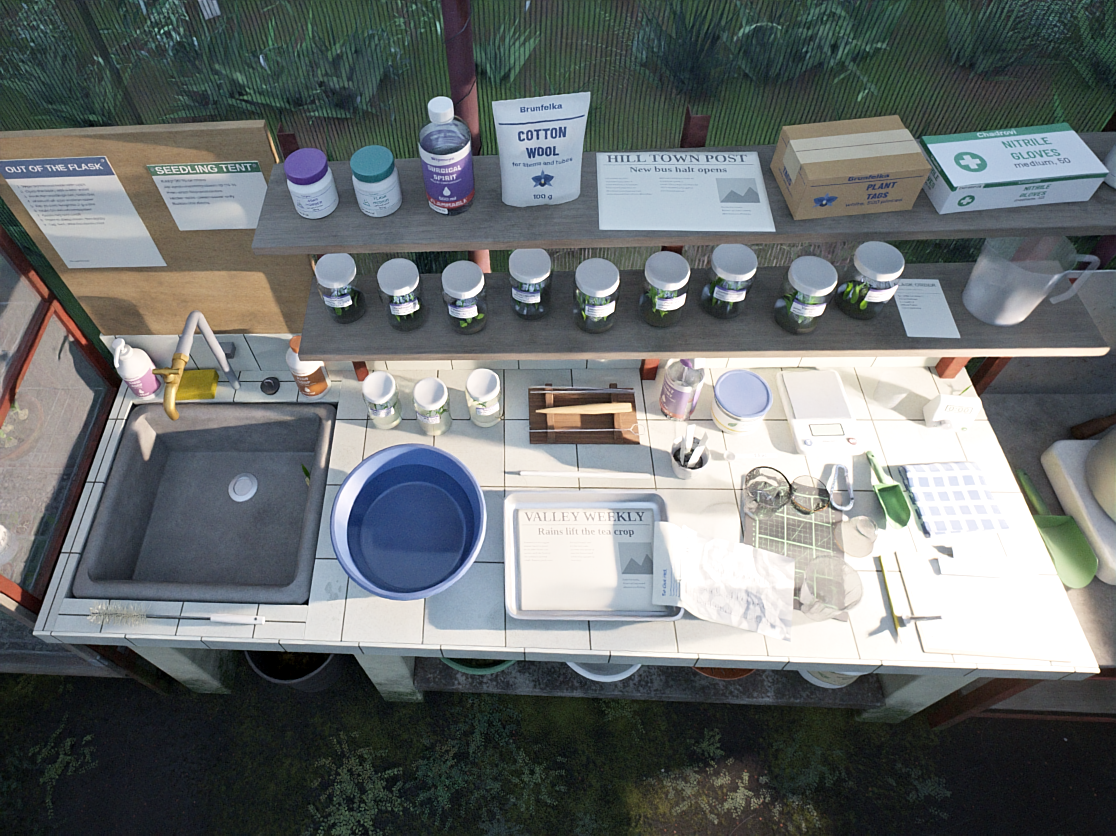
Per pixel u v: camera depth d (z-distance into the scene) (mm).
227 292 1639
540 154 1097
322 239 1174
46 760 2131
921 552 1450
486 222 1162
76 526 1661
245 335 1755
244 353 1813
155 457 1880
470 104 1304
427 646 1438
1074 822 1823
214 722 2148
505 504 1559
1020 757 1912
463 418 1731
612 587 1465
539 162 1107
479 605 1474
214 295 1650
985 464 1545
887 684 1800
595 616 1408
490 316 1415
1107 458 1501
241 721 2142
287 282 1601
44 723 2191
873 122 1100
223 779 2059
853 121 1106
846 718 2002
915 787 1896
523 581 1489
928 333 1299
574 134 1077
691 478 1579
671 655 1386
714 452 1619
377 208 1174
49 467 2384
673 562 1453
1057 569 1524
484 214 1173
